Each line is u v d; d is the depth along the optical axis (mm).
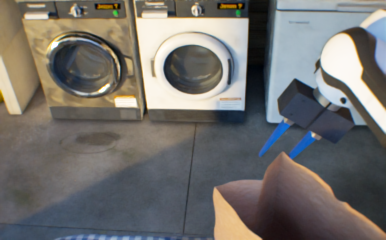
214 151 2558
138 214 2223
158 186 2365
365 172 2381
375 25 707
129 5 2366
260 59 3122
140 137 2679
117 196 2321
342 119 815
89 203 2290
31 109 2943
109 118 2792
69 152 2599
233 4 2208
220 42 2374
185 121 2780
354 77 604
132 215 2219
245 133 2670
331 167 2422
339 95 766
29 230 2167
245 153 2535
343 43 628
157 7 2256
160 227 2156
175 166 2476
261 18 2913
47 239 2122
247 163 2472
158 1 2234
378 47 622
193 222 2172
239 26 2292
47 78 2620
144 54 2454
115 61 2455
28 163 2539
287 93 827
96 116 2790
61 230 2161
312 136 862
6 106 2982
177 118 2743
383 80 566
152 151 2579
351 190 2287
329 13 2183
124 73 2551
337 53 632
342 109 838
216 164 2476
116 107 2733
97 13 2305
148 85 2593
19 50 2840
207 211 2221
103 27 2362
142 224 2174
